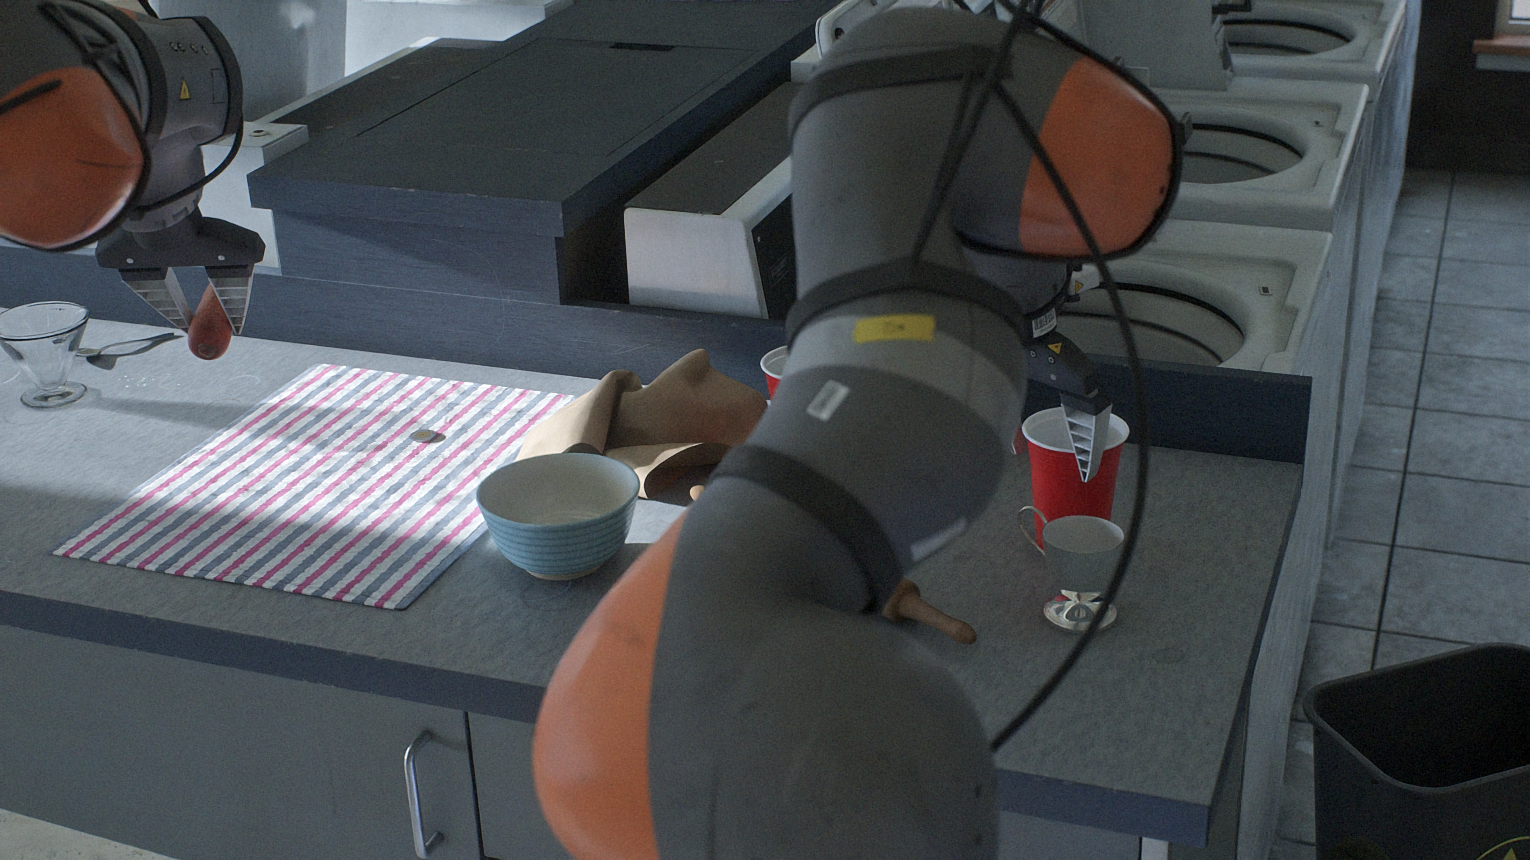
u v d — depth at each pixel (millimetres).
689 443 1946
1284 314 2317
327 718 1774
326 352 2301
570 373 2213
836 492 1024
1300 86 3160
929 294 1072
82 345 2347
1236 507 1870
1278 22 3747
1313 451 2640
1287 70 3279
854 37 1171
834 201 1118
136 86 1347
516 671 1646
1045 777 1485
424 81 2663
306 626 1726
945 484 1048
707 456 1979
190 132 1599
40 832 1591
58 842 1578
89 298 2417
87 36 1338
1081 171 1137
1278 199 2655
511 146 2307
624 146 2290
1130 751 1510
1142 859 1525
